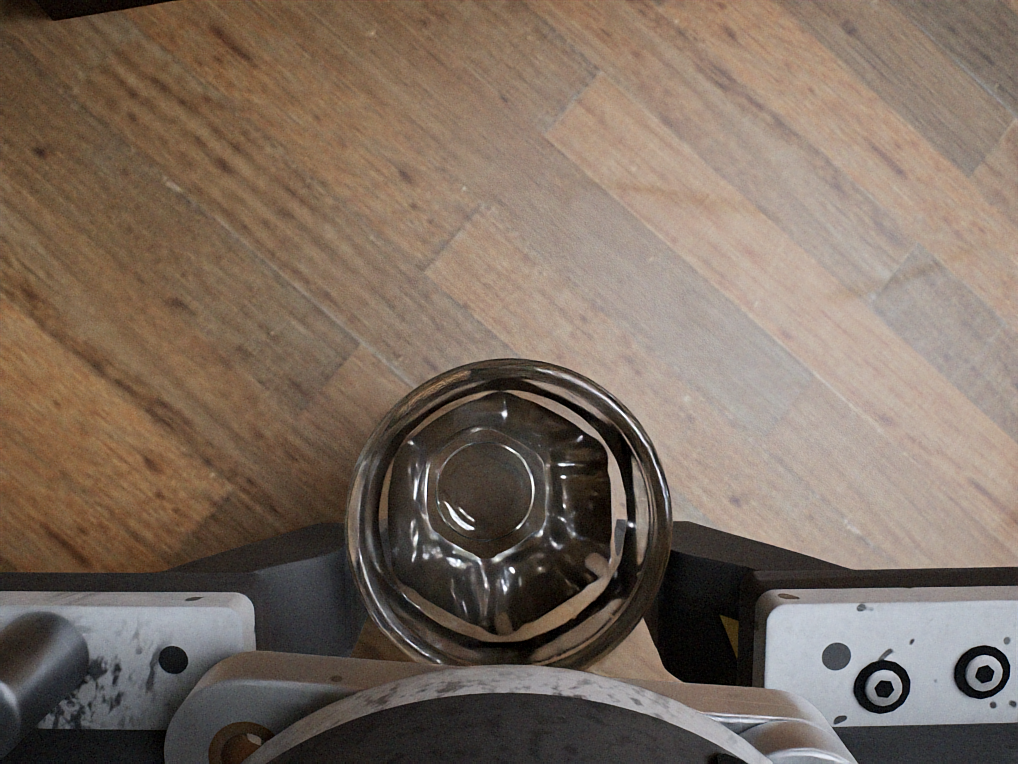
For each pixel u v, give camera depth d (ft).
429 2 0.632
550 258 0.632
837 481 0.648
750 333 0.646
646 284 0.639
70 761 0.255
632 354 0.636
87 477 0.591
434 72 0.630
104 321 0.597
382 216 0.621
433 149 0.627
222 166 0.611
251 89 0.615
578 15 0.643
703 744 0.178
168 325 0.602
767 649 0.271
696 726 0.186
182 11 0.612
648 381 0.636
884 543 0.650
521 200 0.632
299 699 0.211
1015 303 0.670
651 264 0.640
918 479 0.655
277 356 0.609
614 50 0.645
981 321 0.666
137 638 0.270
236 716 0.212
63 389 0.592
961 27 0.676
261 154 0.614
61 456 0.590
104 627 0.270
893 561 0.650
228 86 0.614
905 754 0.257
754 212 0.650
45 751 0.260
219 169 0.610
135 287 0.601
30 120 0.598
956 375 0.662
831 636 0.270
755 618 0.282
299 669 0.218
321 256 0.615
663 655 0.461
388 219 0.621
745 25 0.657
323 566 0.439
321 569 0.438
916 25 0.672
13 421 0.588
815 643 0.270
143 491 0.595
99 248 0.599
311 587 0.434
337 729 0.180
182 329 0.603
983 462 0.661
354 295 0.616
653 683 0.226
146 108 0.607
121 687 0.272
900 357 0.658
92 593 0.280
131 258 0.601
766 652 0.271
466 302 0.624
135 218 0.603
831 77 0.662
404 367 0.618
